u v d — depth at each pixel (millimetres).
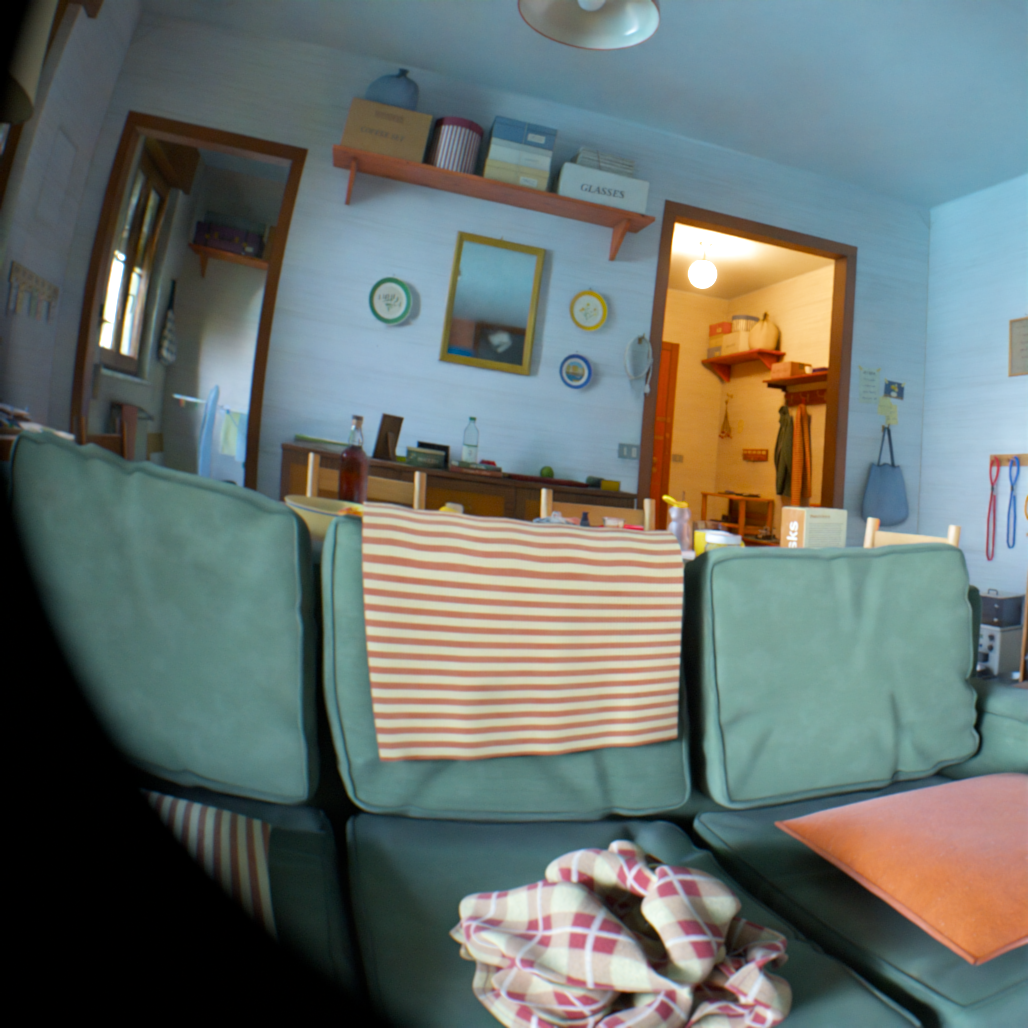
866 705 1103
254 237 4561
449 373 3367
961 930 581
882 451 4705
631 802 857
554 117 3870
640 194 3810
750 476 7196
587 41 2182
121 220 2892
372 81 3306
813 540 1634
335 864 577
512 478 3115
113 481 590
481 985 418
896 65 3441
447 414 3328
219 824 414
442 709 752
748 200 4467
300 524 754
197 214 4503
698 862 818
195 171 4313
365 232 3215
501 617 842
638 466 3840
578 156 3725
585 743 836
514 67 3499
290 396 2879
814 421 6479
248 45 2898
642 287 4020
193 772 514
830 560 1179
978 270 4754
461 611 814
